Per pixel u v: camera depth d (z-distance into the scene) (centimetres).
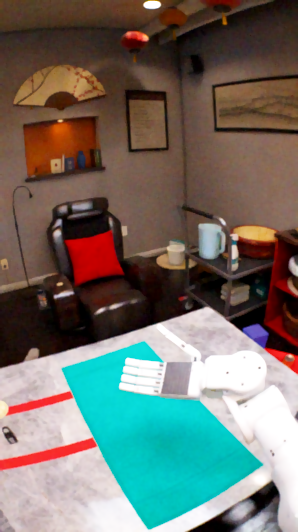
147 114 296.4
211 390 51.0
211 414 73.8
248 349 98.1
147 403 79.5
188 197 355.3
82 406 78.7
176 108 308.4
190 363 58.0
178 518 45.7
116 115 283.1
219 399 78.9
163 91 291.0
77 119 281.1
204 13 184.0
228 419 71.6
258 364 48.2
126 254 353.7
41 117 249.9
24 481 53.6
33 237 295.1
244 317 239.4
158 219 355.5
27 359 193.9
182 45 266.6
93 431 70.3
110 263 243.6
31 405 78.3
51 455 62.2
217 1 111.4
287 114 190.0
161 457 62.1
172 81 291.6
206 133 289.8
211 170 301.9
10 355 205.2
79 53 234.9
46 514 45.5
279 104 192.7
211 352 98.7
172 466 59.3
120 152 302.4
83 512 47.3
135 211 337.9
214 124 271.1
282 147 208.6
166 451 63.7
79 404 79.4
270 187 235.3
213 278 250.1
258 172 242.8
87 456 62.8
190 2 162.3
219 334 107.6
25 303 277.6
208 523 89.4
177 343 63.5
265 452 38.8
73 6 166.1
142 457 62.3
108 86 265.1
